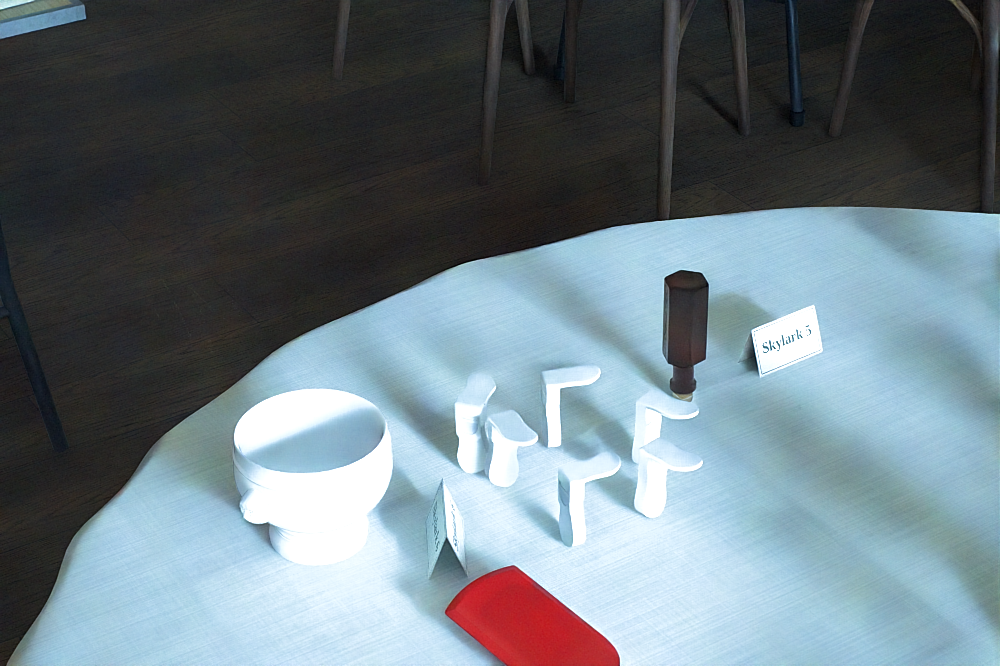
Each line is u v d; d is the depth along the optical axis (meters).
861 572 1.499
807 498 1.583
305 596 1.487
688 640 1.435
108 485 2.932
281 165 3.861
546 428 1.637
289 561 1.524
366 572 1.512
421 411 1.705
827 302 1.854
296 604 1.479
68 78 4.254
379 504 1.587
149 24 4.514
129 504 1.594
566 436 1.667
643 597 1.479
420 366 1.769
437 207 3.693
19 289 3.453
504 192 3.741
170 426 3.067
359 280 3.457
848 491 1.591
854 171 3.791
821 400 1.708
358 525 1.535
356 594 1.488
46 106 4.129
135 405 3.121
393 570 1.513
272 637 1.447
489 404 1.713
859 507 1.572
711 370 1.754
